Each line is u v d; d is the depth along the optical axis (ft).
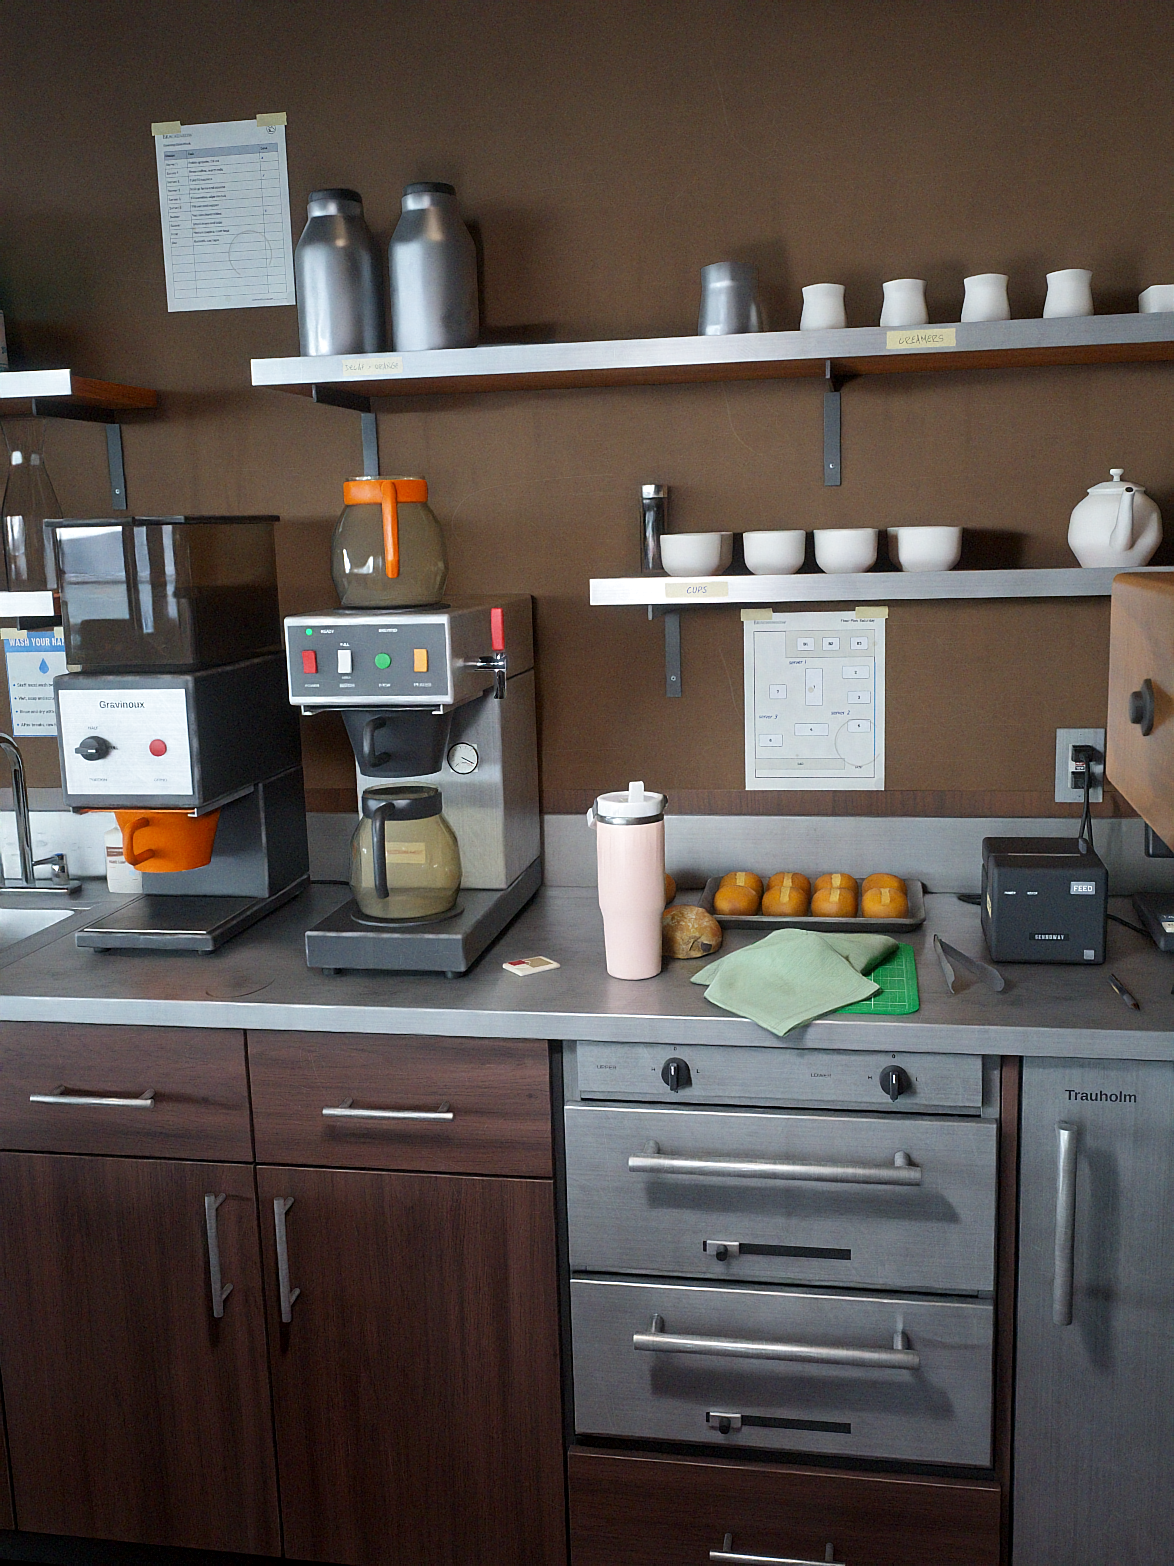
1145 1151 5.727
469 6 7.358
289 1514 6.657
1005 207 7.081
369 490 6.268
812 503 7.482
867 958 6.295
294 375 6.933
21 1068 6.501
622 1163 6.057
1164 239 6.982
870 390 7.337
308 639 6.233
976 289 6.636
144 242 7.862
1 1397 6.841
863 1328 5.995
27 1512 6.913
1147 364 7.090
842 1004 5.881
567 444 7.650
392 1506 6.553
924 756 7.603
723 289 6.781
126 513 8.147
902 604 7.490
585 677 7.847
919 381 7.288
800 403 7.407
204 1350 6.586
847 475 7.428
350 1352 6.455
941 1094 5.788
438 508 7.830
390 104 7.510
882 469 7.392
